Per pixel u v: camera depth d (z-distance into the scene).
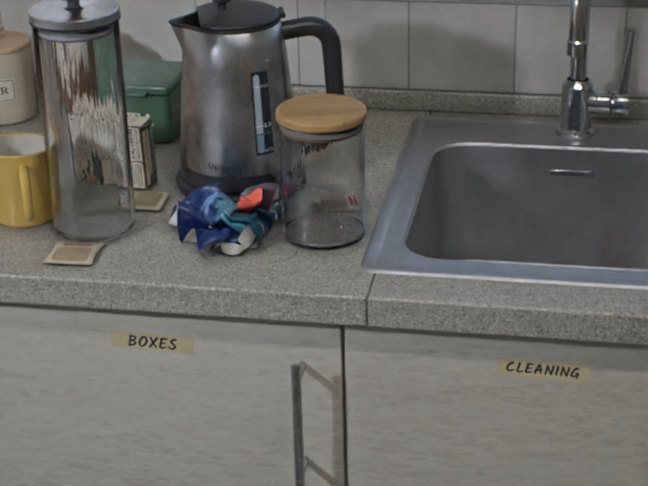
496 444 1.739
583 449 1.721
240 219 1.782
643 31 2.085
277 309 1.691
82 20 1.688
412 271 1.712
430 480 1.777
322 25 1.883
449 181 2.078
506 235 2.103
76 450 1.853
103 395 1.811
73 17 1.699
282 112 1.740
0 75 2.142
